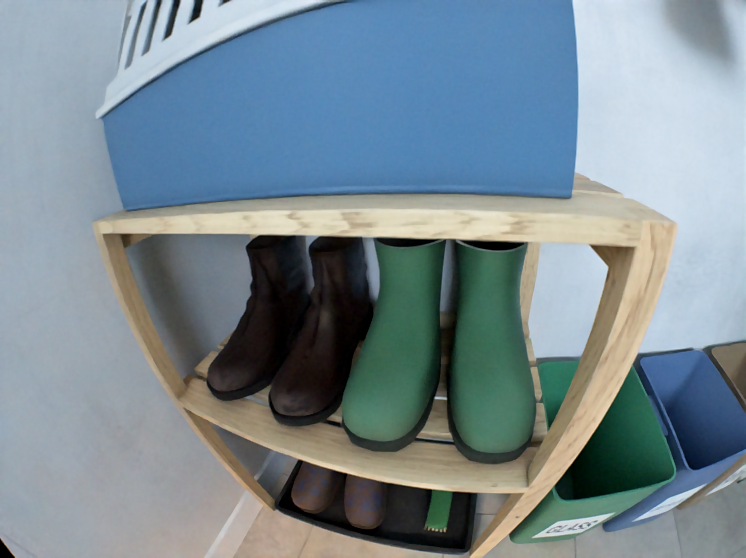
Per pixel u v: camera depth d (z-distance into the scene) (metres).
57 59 0.142
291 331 0.496
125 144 0.220
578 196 0.169
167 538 0.252
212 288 0.517
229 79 0.170
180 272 0.437
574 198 0.163
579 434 0.184
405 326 0.366
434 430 0.329
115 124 0.211
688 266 0.420
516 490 0.236
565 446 0.193
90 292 0.259
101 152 0.261
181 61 0.163
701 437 0.332
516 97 0.143
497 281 0.351
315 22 0.142
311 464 0.607
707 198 0.361
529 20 0.118
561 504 0.272
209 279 0.509
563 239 0.136
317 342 0.406
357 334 0.482
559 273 0.505
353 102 0.165
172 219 0.195
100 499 0.169
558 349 0.564
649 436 0.334
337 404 0.364
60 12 0.108
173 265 0.421
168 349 0.397
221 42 0.155
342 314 0.448
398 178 0.182
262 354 0.412
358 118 0.169
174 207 0.232
